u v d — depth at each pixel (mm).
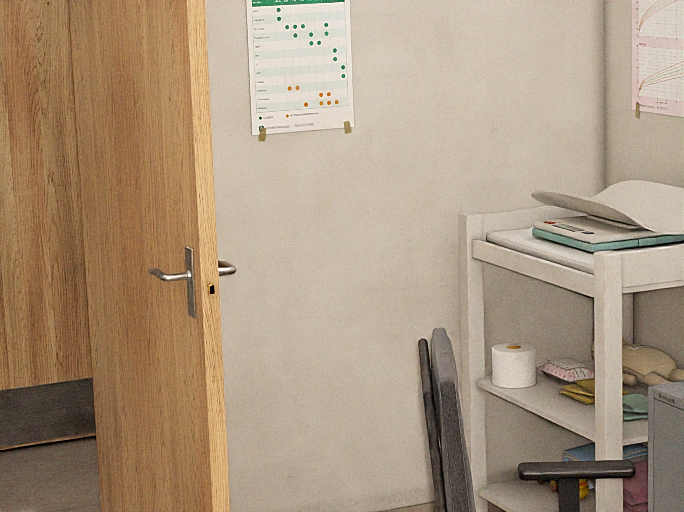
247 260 4603
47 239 5850
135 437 4151
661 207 4477
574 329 5059
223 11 4465
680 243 4393
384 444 4862
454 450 2868
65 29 5761
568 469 3358
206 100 3497
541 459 5084
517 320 4974
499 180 4877
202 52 3478
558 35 4879
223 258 4574
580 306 5054
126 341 4133
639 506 4564
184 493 3826
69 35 5770
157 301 3859
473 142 4823
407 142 4740
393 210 4756
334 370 4760
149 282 3901
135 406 4121
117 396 4264
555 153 4937
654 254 4118
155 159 3757
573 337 5062
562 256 4327
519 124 4874
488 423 4990
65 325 5925
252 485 4715
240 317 4621
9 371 5870
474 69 4788
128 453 4226
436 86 4749
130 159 3935
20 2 5686
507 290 4945
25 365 5889
